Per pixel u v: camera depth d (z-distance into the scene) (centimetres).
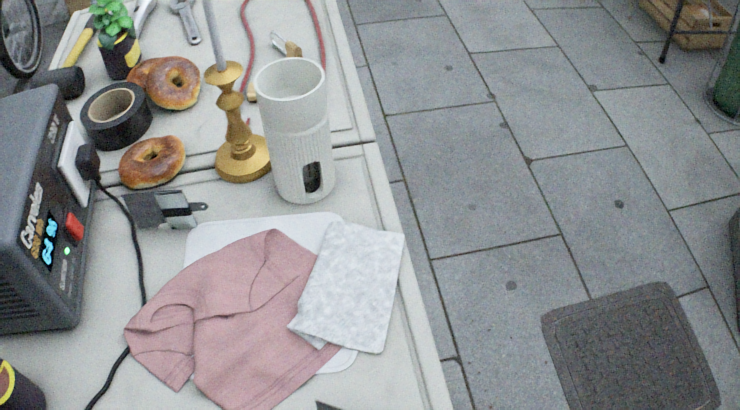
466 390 129.7
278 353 59.0
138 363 58.2
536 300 145.2
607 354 133.7
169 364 57.9
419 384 57.6
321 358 58.9
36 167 54.4
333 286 63.3
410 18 232.4
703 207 164.4
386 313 62.4
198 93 87.2
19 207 49.5
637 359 132.1
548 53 216.4
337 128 82.2
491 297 146.3
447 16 233.6
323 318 60.4
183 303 62.4
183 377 57.0
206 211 72.5
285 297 63.8
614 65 212.6
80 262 63.5
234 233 70.1
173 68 86.0
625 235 158.1
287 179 69.8
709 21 205.9
